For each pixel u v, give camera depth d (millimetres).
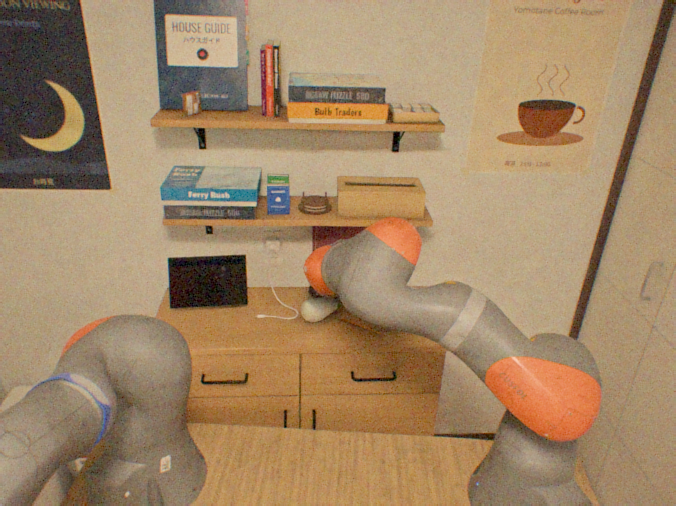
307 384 1706
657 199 1654
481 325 1065
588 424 1011
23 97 1596
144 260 1867
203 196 1567
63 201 1751
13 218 1765
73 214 1773
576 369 1033
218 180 1615
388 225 1119
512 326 1075
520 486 1154
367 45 1597
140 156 1701
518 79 1672
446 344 1100
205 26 1498
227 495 1265
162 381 1071
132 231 1815
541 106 1715
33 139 1654
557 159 1801
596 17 1605
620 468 1842
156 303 1948
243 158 1726
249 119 1500
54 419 776
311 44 1585
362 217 1659
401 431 1827
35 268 1852
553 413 999
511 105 1707
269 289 1917
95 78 1586
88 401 883
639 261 1739
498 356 1047
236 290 1759
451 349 1104
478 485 1253
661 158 1637
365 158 1754
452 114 1708
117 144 1679
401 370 1707
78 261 1851
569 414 992
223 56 1520
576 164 1814
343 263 1138
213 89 1539
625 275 1813
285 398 1726
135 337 1064
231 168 1711
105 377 954
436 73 1647
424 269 1961
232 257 1751
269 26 1555
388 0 1545
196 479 1257
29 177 1706
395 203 1649
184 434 1223
